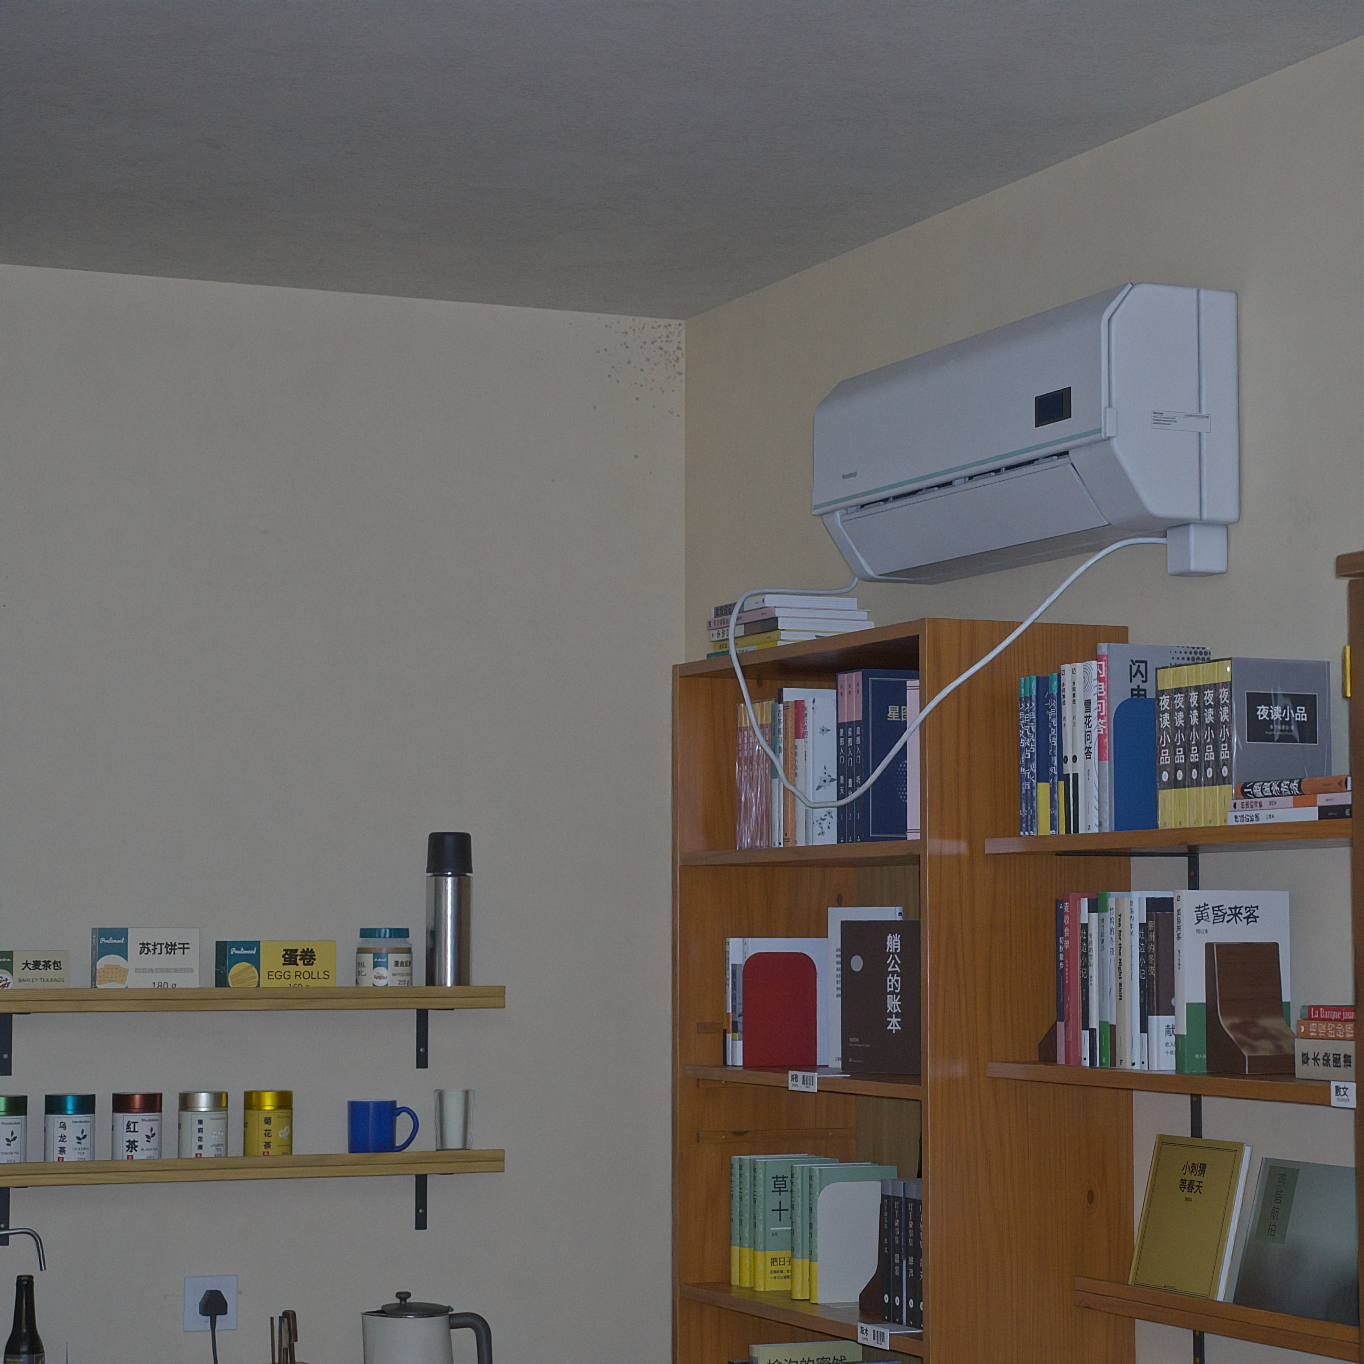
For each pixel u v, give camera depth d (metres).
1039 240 4.537
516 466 5.499
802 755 4.642
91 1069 5.139
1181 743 3.832
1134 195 4.313
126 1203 5.147
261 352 5.332
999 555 4.430
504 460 5.491
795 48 3.914
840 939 4.737
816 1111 4.924
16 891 5.111
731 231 4.931
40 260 5.142
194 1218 5.190
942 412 4.358
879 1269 4.414
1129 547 4.298
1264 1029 3.790
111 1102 5.149
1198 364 4.050
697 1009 4.856
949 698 4.176
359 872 5.339
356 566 5.372
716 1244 4.843
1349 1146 3.815
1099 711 3.985
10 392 5.160
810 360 5.188
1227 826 3.654
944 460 4.349
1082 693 4.036
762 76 4.042
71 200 4.723
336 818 5.329
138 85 4.085
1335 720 3.866
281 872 5.286
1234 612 4.068
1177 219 4.215
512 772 5.459
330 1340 5.266
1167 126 4.244
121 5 3.734
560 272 5.235
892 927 4.537
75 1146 5.007
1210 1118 4.082
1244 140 4.079
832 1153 4.930
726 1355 4.837
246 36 3.862
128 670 5.206
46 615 5.159
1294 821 3.537
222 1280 5.192
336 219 4.848
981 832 4.182
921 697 4.175
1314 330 3.929
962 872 4.167
